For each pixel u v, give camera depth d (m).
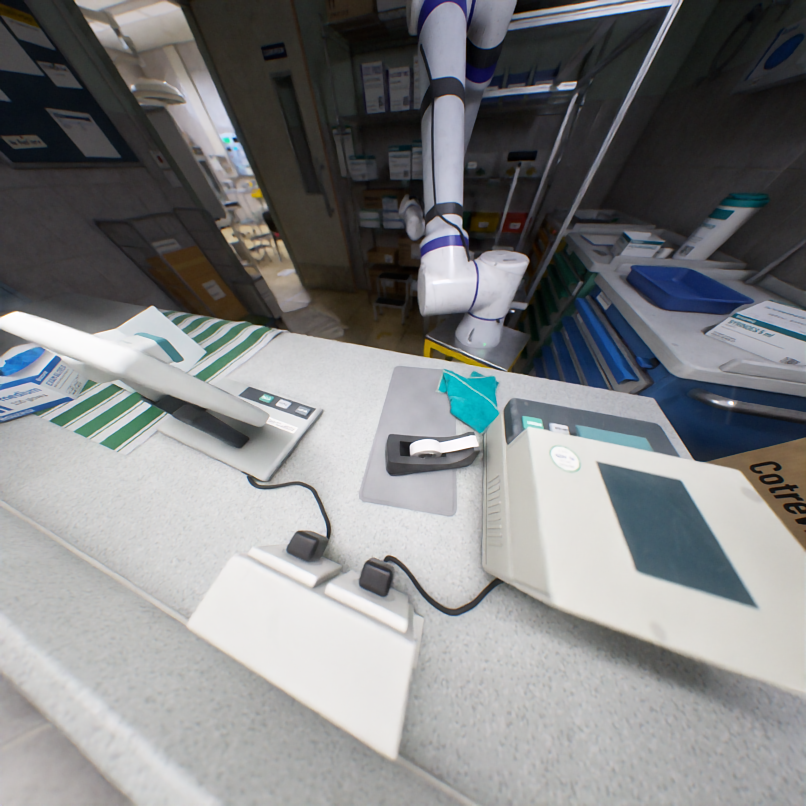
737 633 0.111
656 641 0.111
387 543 0.270
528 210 1.845
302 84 1.566
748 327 0.407
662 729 0.178
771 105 0.737
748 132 0.787
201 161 5.605
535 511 0.159
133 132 1.343
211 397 0.209
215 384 0.446
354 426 0.392
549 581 0.128
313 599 0.164
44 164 1.092
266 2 1.342
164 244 1.554
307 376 0.488
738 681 0.193
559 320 1.008
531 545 0.155
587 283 0.851
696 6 1.069
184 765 0.124
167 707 0.148
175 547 0.272
